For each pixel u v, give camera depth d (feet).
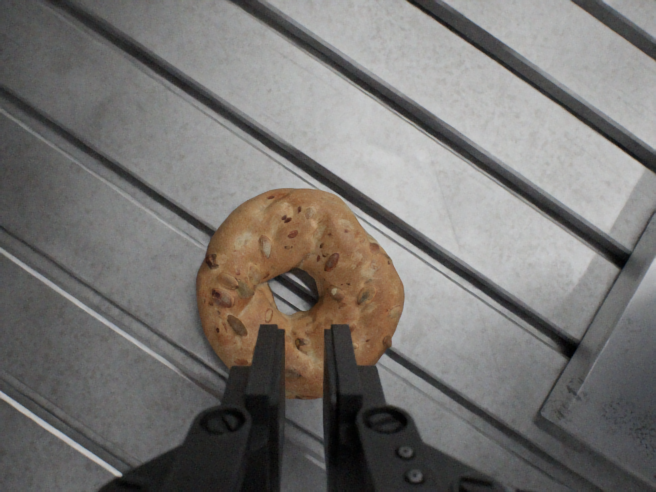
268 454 0.357
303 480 0.725
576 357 0.751
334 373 0.392
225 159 0.754
